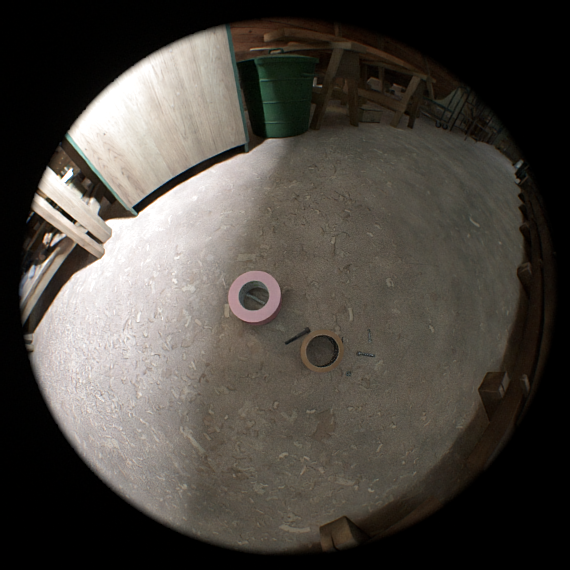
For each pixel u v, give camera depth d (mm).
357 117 880
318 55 1612
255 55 1368
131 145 366
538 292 290
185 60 204
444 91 2652
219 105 452
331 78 536
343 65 445
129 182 488
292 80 470
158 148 465
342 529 166
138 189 550
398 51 1105
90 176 488
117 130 274
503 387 238
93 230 511
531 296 330
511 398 189
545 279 263
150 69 168
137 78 168
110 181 409
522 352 250
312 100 723
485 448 150
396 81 2516
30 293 297
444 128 1563
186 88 308
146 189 583
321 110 752
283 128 768
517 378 212
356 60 414
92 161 283
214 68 284
